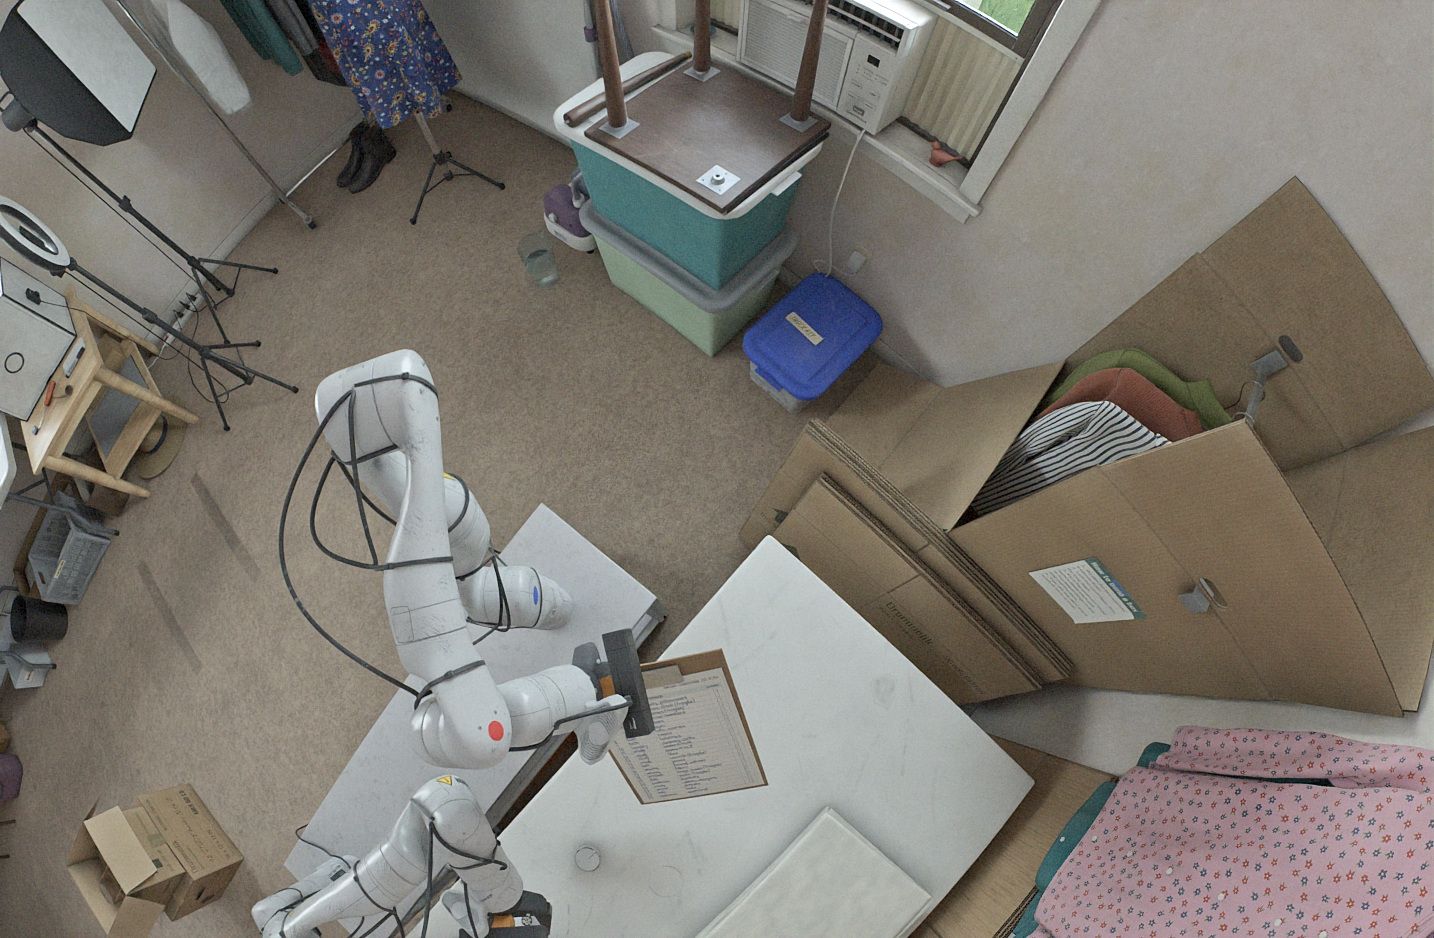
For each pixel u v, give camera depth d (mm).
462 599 770
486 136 2026
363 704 1734
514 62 1453
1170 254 782
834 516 1261
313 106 1764
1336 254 457
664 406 1855
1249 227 572
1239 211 588
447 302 1912
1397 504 482
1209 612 626
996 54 773
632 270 1659
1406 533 447
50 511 1594
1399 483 488
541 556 1147
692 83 1097
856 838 957
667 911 967
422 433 459
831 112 1097
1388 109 221
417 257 1942
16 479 1503
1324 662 446
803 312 1644
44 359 1159
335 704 1733
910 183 1150
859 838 957
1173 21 416
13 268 962
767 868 967
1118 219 821
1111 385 939
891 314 1656
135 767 1682
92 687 1721
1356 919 245
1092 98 652
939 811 988
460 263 1934
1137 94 578
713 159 1061
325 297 1927
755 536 1710
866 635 1030
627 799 994
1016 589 1081
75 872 1074
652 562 1793
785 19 912
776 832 986
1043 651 1115
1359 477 592
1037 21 642
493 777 1092
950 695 1464
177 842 1410
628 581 1141
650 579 1786
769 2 884
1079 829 814
